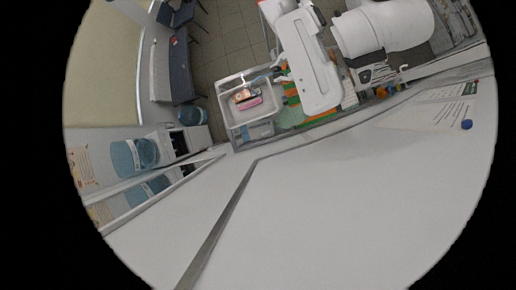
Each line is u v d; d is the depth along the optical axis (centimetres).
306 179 20.8
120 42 54.8
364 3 12.4
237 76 75.3
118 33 47.9
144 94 99.3
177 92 131.5
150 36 107.9
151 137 78.9
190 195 25.5
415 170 9.5
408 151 13.8
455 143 6.4
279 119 72.2
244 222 13.0
